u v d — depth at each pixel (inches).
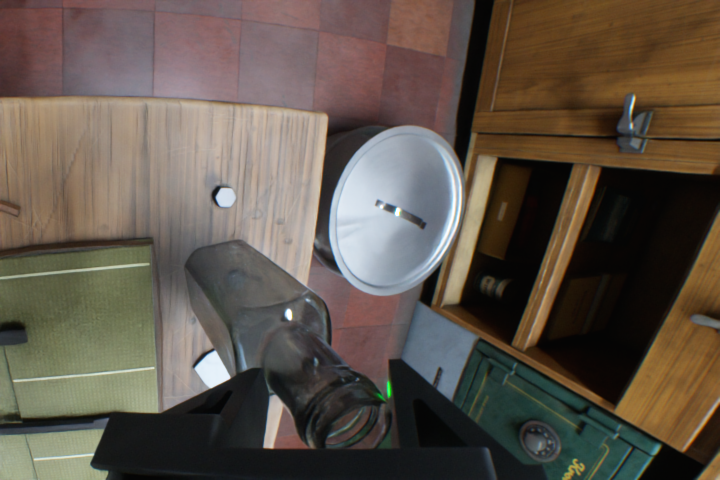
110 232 8.24
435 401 3.81
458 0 37.50
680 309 22.42
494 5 34.76
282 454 3.11
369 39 38.35
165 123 7.55
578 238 32.74
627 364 33.37
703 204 29.69
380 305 51.82
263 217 8.55
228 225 8.51
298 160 8.16
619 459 26.60
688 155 21.72
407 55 39.43
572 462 30.44
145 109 7.40
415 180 34.83
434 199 35.97
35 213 7.88
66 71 36.36
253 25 36.70
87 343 8.78
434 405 3.78
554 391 32.56
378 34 38.23
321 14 36.88
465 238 45.22
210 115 7.59
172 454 3.55
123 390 9.36
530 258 45.48
